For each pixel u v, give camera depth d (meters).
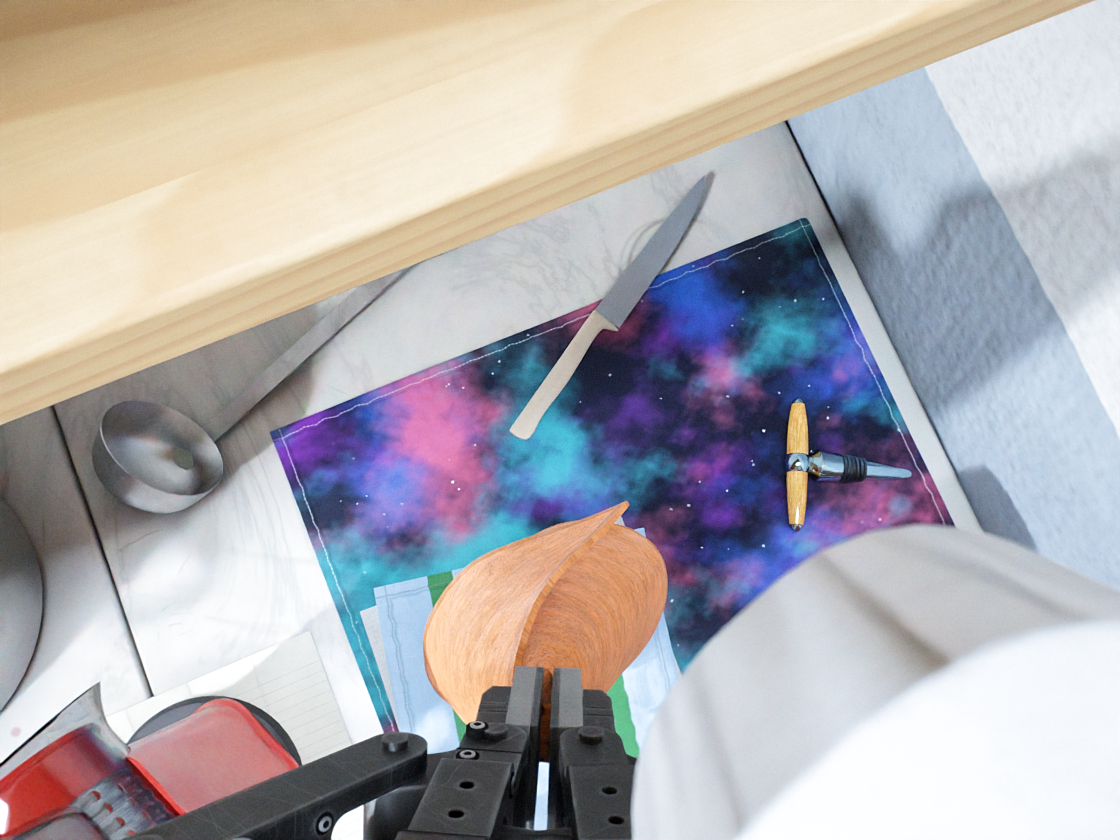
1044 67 0.444
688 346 0.686
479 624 0.322
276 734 0.623
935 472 0.679
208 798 0.491
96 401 0.661
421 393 0.671
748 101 0.186
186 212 0.169
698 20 0.180
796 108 0.201
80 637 0.634
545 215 0.698
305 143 0.172
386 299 0.682
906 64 0.203
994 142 0.500
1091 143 0.434
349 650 0.641
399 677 0.635
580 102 0.176
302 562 0.649
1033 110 0.462
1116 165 0.425
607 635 0.331
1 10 0.174
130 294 0.166
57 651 0.632
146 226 0.168
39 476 0.651
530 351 0.680
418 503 0.658
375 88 0.175
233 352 0.671
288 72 0.175
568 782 0.151
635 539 0.508
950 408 0.656
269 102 0.173
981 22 0.197
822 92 0.198
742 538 0.664
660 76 0.178
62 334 0.165
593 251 0.696
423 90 0.175
